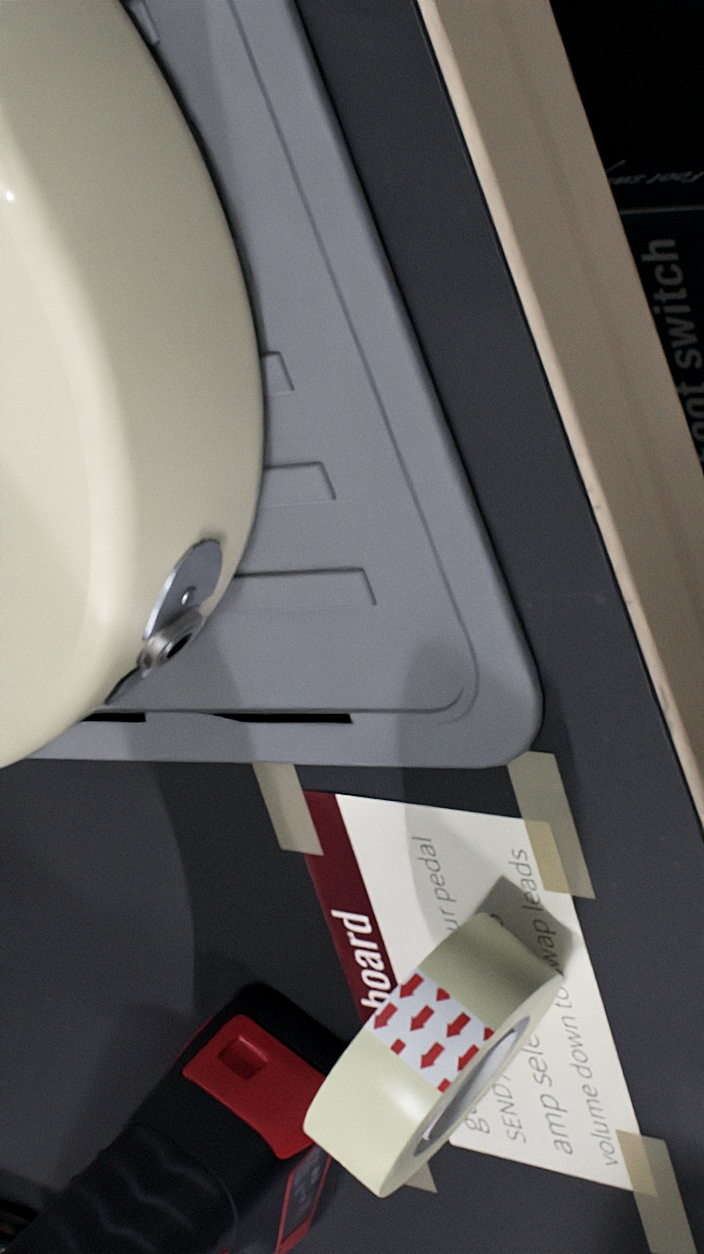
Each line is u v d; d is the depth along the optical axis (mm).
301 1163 508
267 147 401
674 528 414
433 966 435
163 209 399
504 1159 506
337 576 441
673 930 438
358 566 437
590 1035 467
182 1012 558
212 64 399
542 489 405
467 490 413
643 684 412
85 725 518
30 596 429
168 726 499
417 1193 533
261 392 426
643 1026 456
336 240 401
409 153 387
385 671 447
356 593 440
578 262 397
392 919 489
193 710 490
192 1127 501
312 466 431
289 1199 518
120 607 419
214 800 509
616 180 725
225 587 454
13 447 411
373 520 429
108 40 396
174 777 514
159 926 546
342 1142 439
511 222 385
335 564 441
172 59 405
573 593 412
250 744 484
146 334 397
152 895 542
